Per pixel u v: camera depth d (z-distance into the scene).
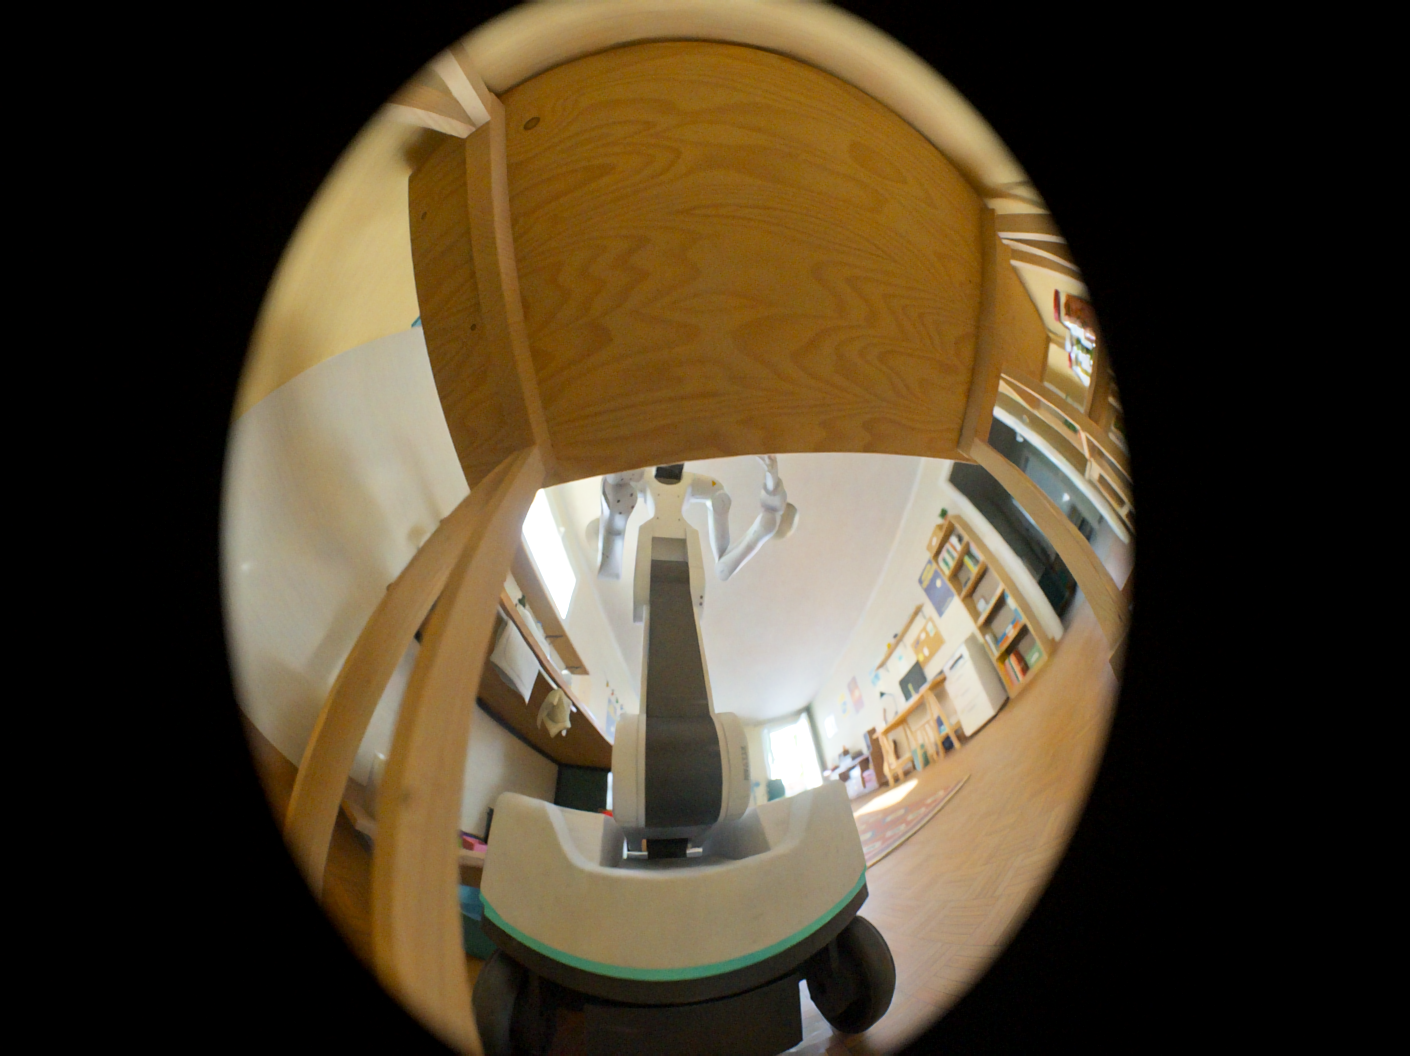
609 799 1.467
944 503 1.881
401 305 0.333
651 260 0.231
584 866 0.157
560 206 0.173
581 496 2.348
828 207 0.169
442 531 0.185
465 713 0.100
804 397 0.332
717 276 0.245
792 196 0.171
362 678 0.082
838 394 0.325
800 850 0.171
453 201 0.111
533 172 0.132
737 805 0.265
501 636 0.495
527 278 0.219
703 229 0.210
